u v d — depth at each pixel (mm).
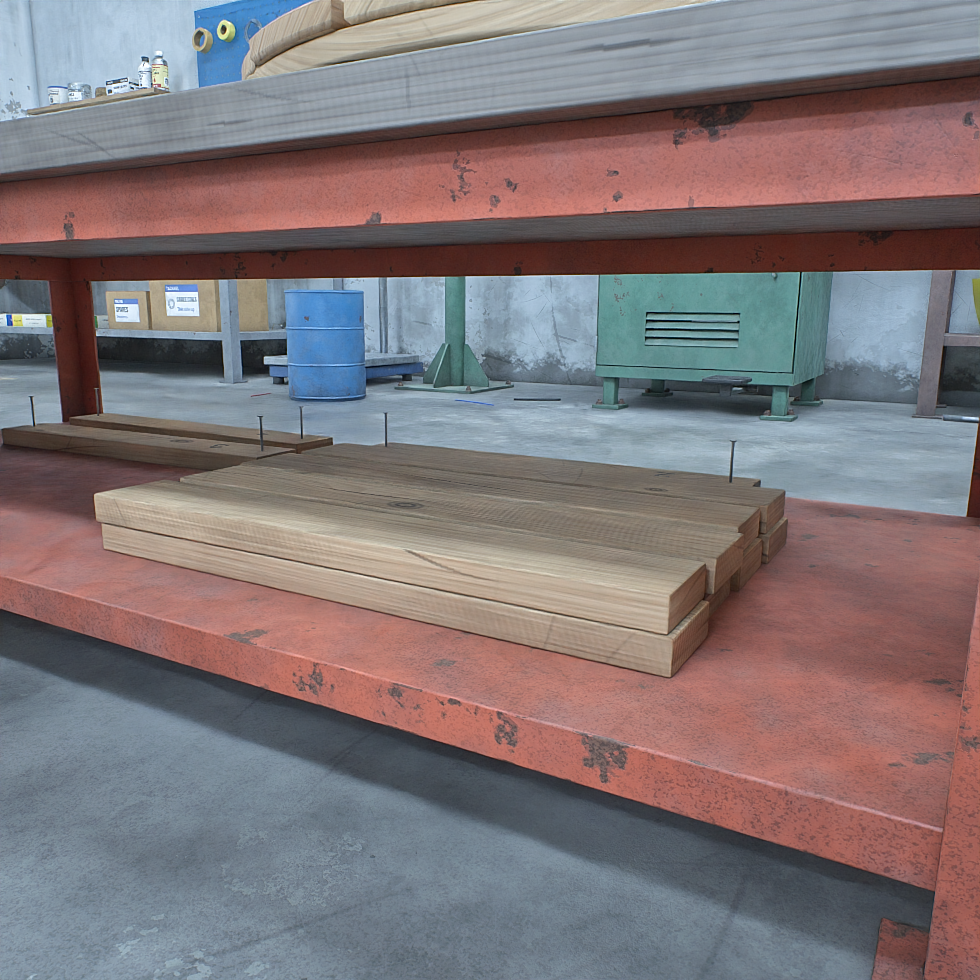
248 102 428
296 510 666
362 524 625
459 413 2509
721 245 943
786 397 2400
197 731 623
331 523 627
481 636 545
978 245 824
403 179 414
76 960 404
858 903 448
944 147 302
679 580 501
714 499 718
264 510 665
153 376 3730
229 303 3364
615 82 335
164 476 1046
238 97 431
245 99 429
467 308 3653
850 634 553
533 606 522
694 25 317
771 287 2341
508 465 864
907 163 308
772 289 2340
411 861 479
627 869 473
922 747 410
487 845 493
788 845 380
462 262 1109
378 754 593
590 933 425
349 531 605
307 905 443
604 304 2589
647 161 354
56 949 411
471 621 546
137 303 3747
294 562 617
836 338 2948
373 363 3343
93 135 488
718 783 391
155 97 459
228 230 477
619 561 538
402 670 493
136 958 406
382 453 929
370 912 438
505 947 415
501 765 580
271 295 4189
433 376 3330
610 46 334
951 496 1435
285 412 2500
